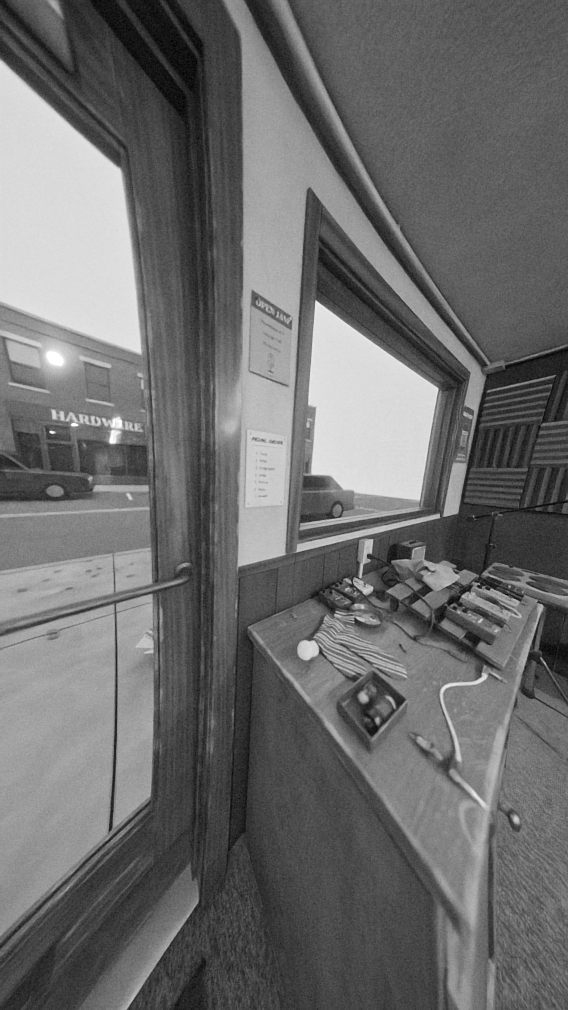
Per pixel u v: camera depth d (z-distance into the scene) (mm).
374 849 427
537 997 737
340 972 517
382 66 570
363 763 419
